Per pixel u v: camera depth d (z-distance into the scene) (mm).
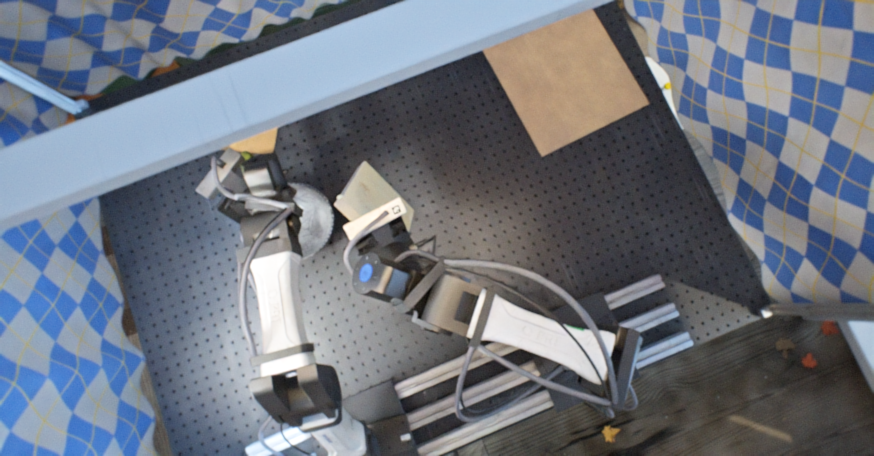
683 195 1177
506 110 1214
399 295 654
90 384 940
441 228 1163
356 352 1113
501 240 1158
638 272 1146
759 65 914
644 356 1089
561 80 1223
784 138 952
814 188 899
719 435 1816
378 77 264
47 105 1146
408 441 1046
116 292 1118
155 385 1100
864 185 801
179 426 1085
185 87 261
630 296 1106
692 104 1138
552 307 1131
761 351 1868
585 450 1806
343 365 1108
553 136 1198
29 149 255
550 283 556
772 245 1083
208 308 1130
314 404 702
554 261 1150
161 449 1801
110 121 257
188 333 1120
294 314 700
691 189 1180
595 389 643
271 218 741
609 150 1196
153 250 1152
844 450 1809
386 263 661
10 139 986
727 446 1809
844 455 1806
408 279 661
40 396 821
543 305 1132
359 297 1134
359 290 660
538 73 1226
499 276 1143
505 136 1202
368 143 1198
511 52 1236
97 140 256
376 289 638
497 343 1088
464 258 1150
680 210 1171
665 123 1209
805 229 970
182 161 267
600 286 1140
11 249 891
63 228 1039
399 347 1115
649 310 1126
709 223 1166
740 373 1854
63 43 1051
